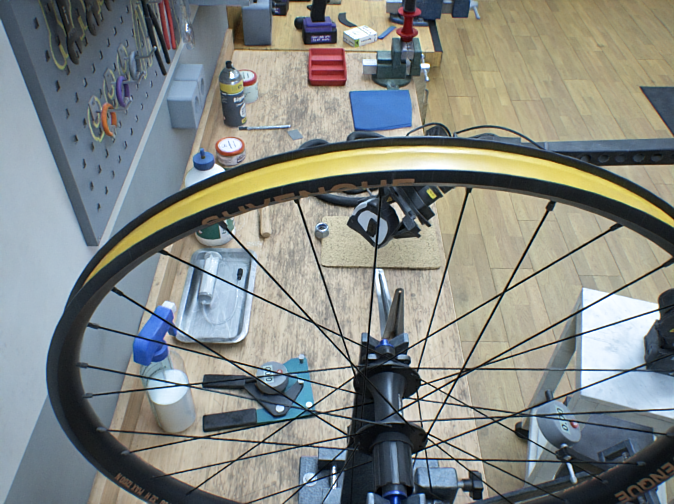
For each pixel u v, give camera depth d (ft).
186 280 4.066
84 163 2.659
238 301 4.031
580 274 8.164
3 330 2.108
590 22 13.748
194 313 3.953
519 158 1.219
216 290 4.098
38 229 2.347
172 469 3.216
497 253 8.425
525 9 14.217
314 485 3.126
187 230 1.229
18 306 2.206
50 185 2.442
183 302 3.928
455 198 9.262
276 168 1.233
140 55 3.400
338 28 7.147
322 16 6.692
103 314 3.037
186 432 3.368
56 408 1.725
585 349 4.480
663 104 11.255
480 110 11.058
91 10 2.551
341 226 4.567
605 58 12.539
